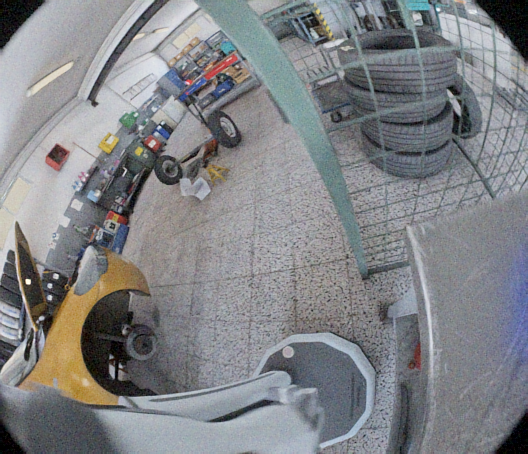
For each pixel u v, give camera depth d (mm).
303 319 932
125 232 3309
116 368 1139
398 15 1130
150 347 979
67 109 2467
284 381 560
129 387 820
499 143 469
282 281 1096
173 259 1862
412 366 361
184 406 263
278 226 1279
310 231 1128
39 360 366
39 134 1903
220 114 1850
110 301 1054
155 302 1766
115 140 3707
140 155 4075
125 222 3633
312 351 624
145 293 1064
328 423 449
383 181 969
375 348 674
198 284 1489
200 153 2696
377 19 500
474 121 451
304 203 1236
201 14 3970
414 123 586
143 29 2577
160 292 1777
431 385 56
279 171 1503
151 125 5048
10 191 1471
